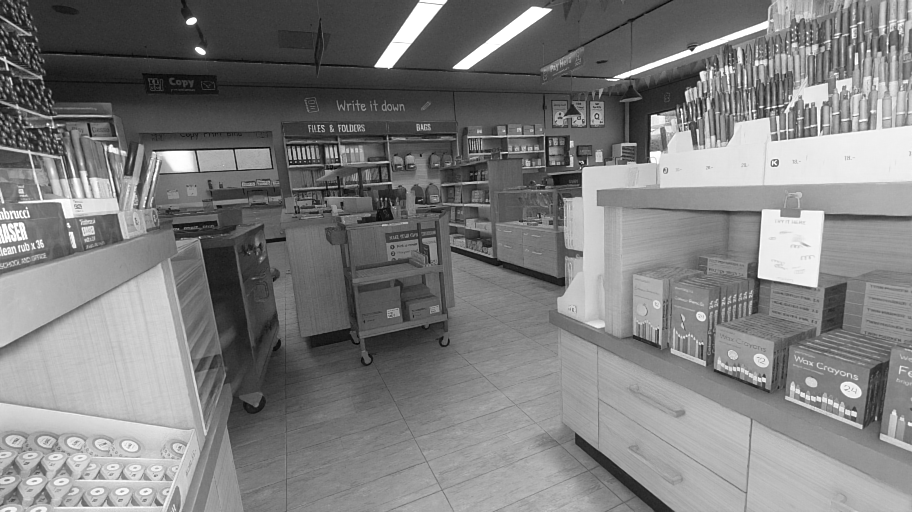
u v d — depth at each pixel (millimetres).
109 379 725
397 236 2916
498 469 1490
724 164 874
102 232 521
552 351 2470
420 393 2080
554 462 1506
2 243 338
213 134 9255
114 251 512
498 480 1436
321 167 7293
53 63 5224
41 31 4286
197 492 695
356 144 7482
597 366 1333
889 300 856
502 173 4904
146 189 696
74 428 709
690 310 1018
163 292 739
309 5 4140
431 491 1407
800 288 997
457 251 6195
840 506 725
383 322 2548
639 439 1203
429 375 2270
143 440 754
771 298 1064
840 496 743
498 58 6393
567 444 1601
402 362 2466
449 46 5673
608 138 9871
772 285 1057
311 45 5245
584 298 1337
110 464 678
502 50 6016
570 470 1459
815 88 794
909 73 637
